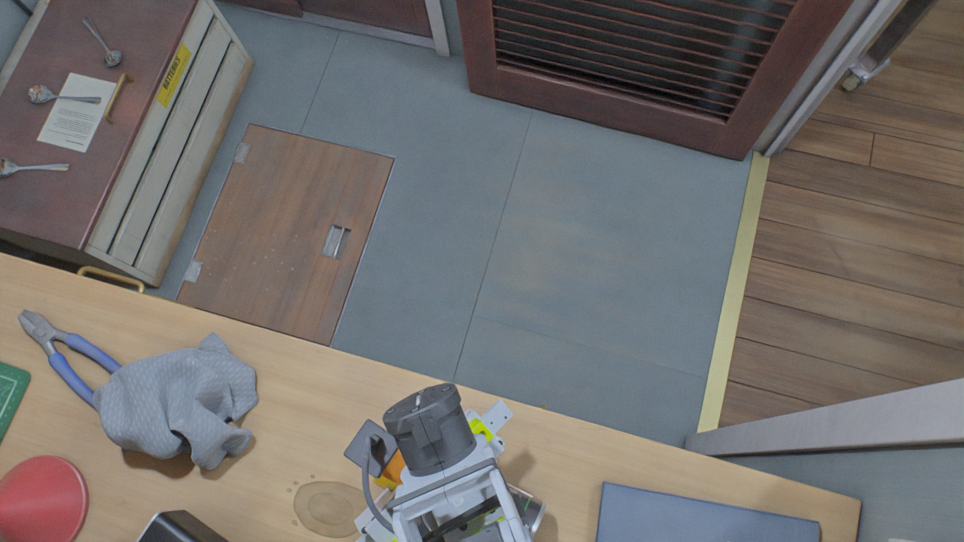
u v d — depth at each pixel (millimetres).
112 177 1488
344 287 1742
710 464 729
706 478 726
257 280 1766
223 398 761
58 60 1584
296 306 1738
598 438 746
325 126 1878
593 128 1815
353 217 1795
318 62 1937
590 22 1607
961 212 1676
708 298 1664
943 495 578
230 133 1895
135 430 711
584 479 735
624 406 1608
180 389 745
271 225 1806
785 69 1362
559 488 734
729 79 1660
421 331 1696
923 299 1624
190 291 1771
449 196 1792
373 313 1718
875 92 1783
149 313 826
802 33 1253
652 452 737
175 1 1605
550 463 742
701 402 1597
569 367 1643
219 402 762
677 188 1750
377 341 1697
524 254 1731
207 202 1841
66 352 820
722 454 1245
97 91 1551
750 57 1561
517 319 1686
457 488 457
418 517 567
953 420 570
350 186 1820
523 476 741
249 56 1916
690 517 700
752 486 720
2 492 718
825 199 1712
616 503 709
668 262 1697
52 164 1503
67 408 801
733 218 1716
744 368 1612
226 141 1889
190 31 1637
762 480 721
